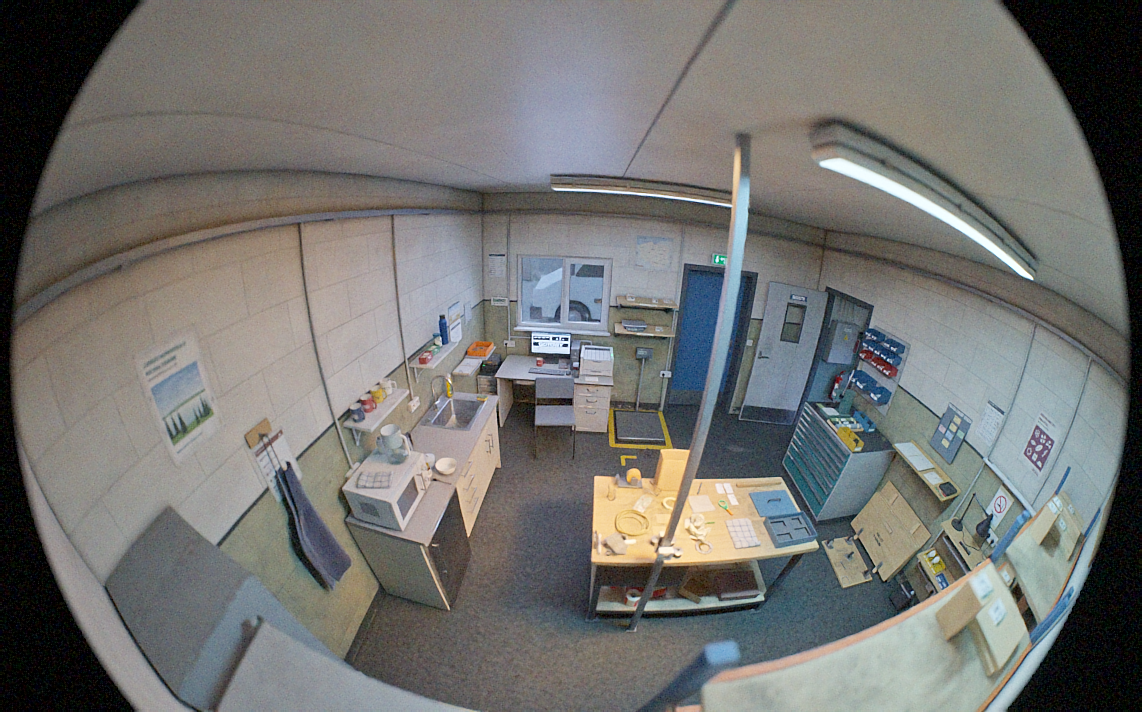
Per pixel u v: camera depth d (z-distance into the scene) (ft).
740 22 0.952
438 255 9.791
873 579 6.295
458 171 6.678
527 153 5.002
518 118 3.046
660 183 7.883
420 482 6.509
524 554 8.576
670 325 14.482
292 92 1.376
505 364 14.488
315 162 3.632
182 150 1.255
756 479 7.385
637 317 14.468
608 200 12.720
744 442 13.669
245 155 2.240
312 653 1.375
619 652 5.894
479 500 9.474
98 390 0.967
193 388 2.475
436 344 9.387
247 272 3.295
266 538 3.466
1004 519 2.633
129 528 1.059
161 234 1.705
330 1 0.635
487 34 1.297
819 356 13.510
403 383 8.357
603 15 1.118
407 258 7.992
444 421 10.108
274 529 3.689
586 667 5.543
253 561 3.058
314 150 3.018
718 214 12.506
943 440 5.593
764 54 1.185
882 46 0.619
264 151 2.383
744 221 3.138
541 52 1.568
